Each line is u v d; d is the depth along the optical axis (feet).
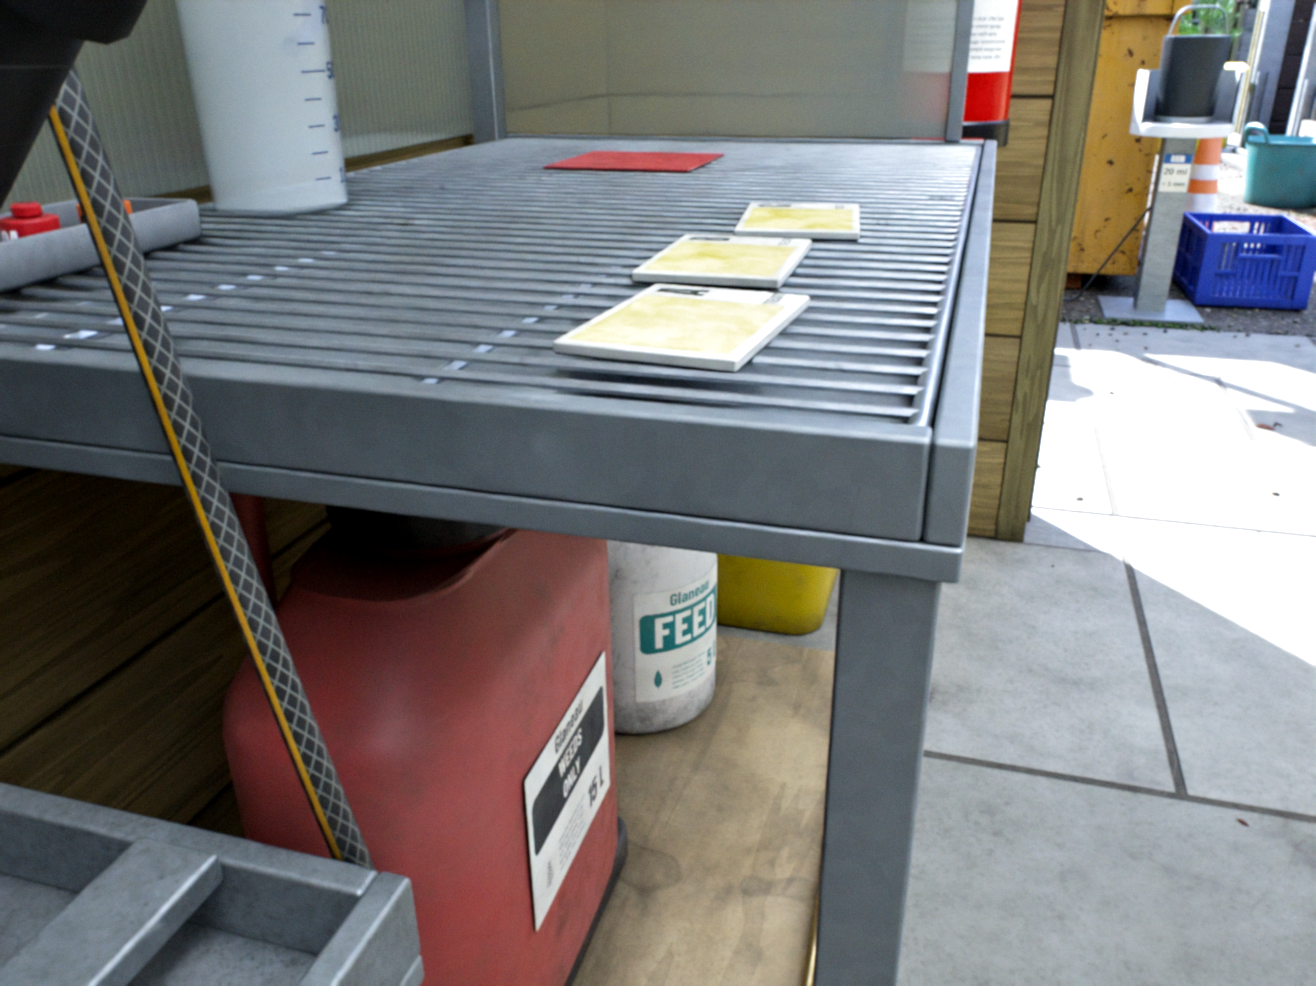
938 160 3.089
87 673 2.431
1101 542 5.573
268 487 1.172
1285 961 3.054
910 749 1.081
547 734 2.305
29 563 2.244
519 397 1.048
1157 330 9.446
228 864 1.133
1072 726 4.094
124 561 2.503
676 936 2.903
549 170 2.926
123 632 2.524
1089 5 4.526
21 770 2.280
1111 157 10.275
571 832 2.536
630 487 1.036
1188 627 4.761
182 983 1.121
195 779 2.831
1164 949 3.098
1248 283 10.028
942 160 3.085
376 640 1.951
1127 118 10.104
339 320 1.764
